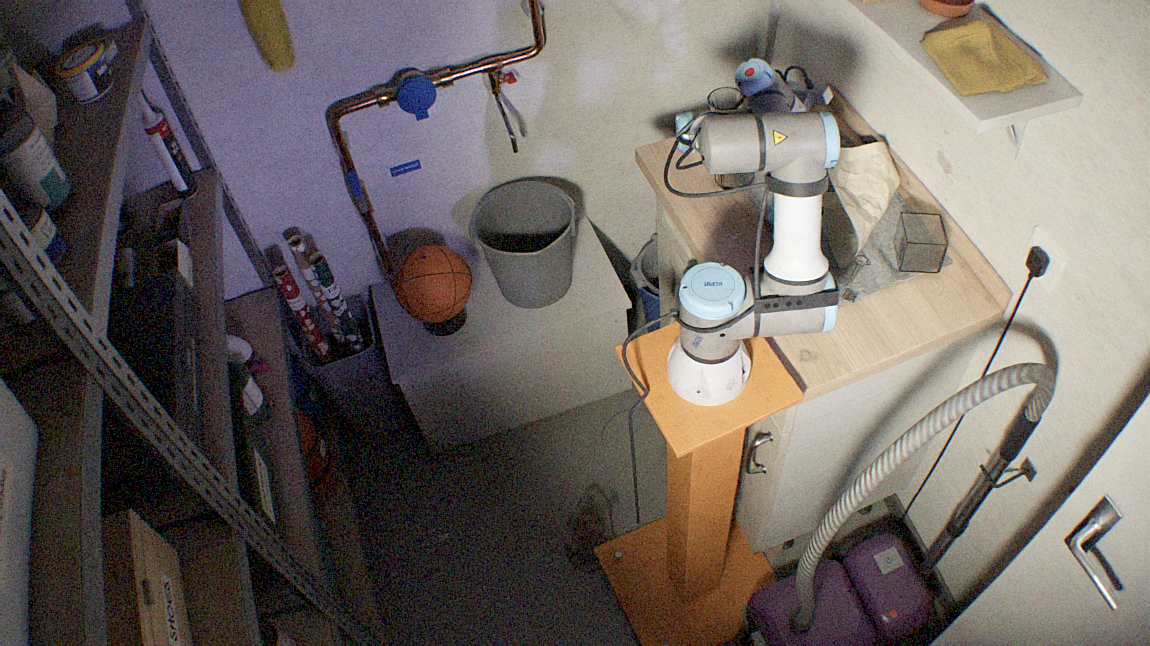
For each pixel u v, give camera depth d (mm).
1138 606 854
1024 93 952
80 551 677
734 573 1970
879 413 1497
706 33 1914
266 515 1507
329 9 1566
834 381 1265
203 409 1299
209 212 1625
